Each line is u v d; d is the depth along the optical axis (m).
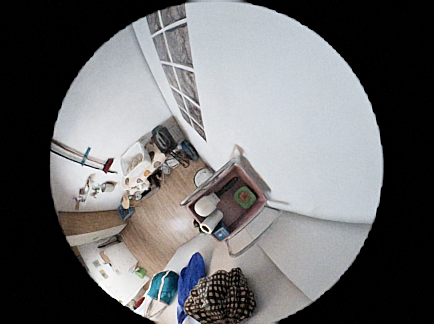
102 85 0.221
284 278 0.166
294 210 0.317
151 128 1.125
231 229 0.376
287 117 0.142
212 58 0.144
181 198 1.915
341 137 0.061
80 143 0.305
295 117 0.127
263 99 0.157
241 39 0.066
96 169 0.675
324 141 0.098
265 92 0.140
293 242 0.205
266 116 0.185
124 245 1.426
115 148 0.828
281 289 0.114
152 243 1.627
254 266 0.367
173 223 1.786
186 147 1.669
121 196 1.519
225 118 0.328
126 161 1.079
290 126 0.149
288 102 0.118
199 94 0.330
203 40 0.099
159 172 2.033
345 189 0.076
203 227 0.344
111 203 1.310
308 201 0.213
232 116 0.288
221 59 0.135
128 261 1.086
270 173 0.330
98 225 0.759
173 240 1.687
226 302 0.110
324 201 0.147
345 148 0.060
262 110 0.181
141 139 1.111
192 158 1.905
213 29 0.060
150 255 1.521
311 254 0.108
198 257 0.698
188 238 1.715
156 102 0.872
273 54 0.064
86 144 0.394
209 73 0.199
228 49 0.101
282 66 0.073
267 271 0.274
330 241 0.082
